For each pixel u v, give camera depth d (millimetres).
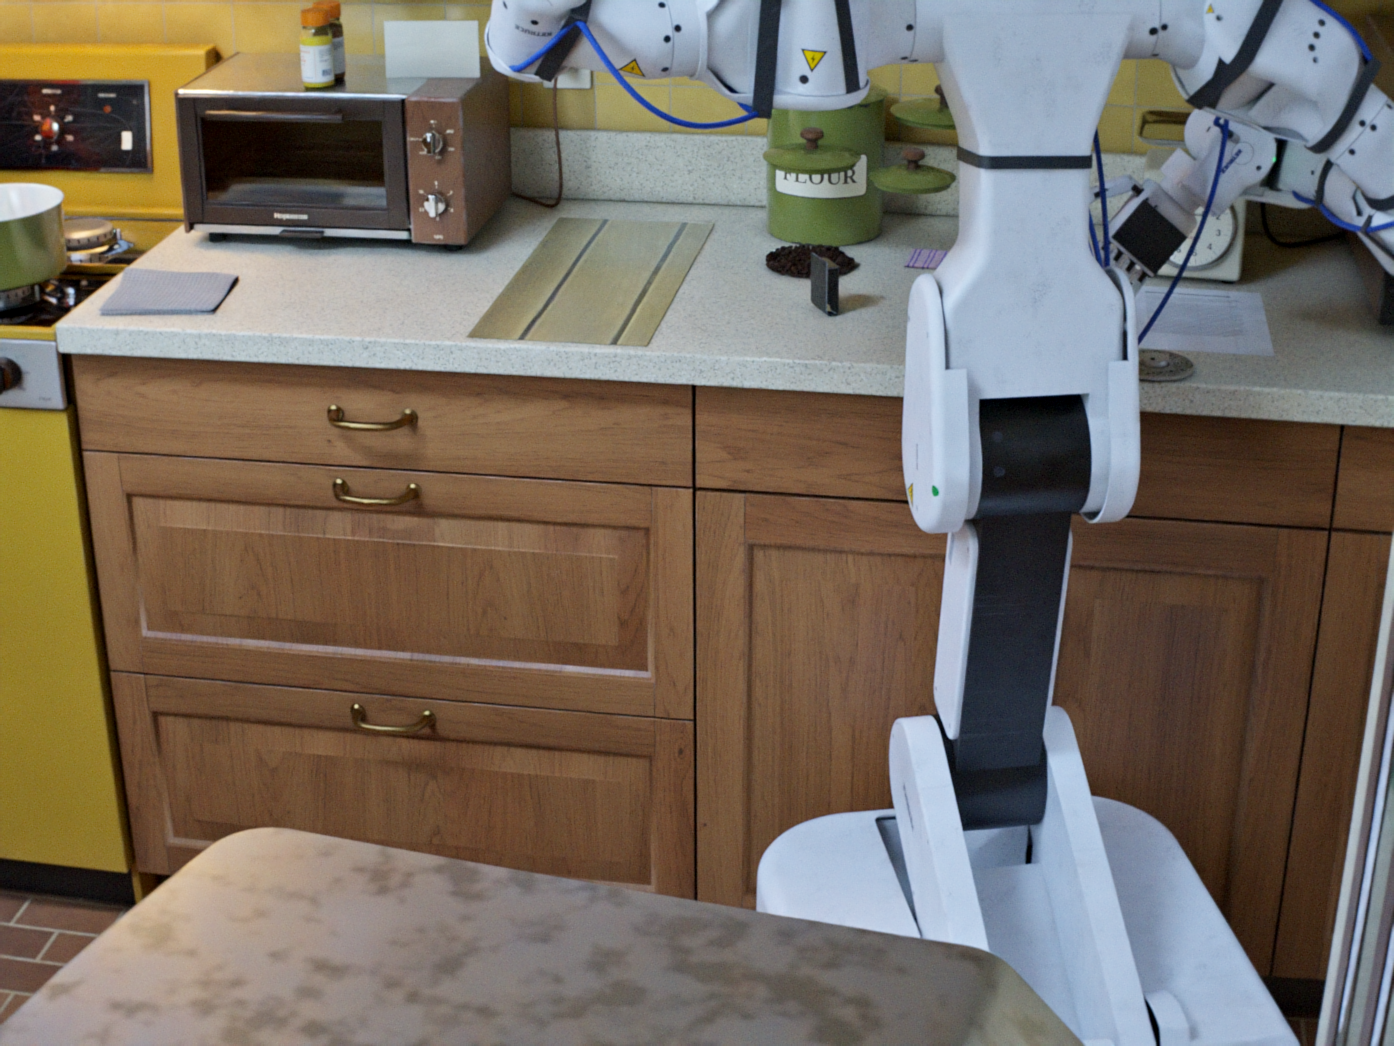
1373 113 2131
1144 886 2507
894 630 2692
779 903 2490
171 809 2998
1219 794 2710
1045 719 2428
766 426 2612
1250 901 2759
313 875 1465
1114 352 2216
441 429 2686
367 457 2719
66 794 2992
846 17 2042
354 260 2899
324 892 1446
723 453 2636
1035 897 2479
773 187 2948
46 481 2795
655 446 2647
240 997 1339
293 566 2800
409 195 2887
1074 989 2392
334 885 1454
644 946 1391
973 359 2198
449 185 2860
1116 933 2314
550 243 2954
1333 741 2650
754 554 2691
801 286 2784
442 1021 1319
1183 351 2564
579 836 2890
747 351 2565
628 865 2898
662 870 2888
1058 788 2426
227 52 3162
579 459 2671
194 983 1352
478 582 2764
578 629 2766
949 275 2217
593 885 1455
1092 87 2133
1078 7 2110
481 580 2762
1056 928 2453
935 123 2850
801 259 2846
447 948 1389
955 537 2354
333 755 2906
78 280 2917
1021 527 2277
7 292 2810
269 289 2793
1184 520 2576
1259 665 2629
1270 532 2557
